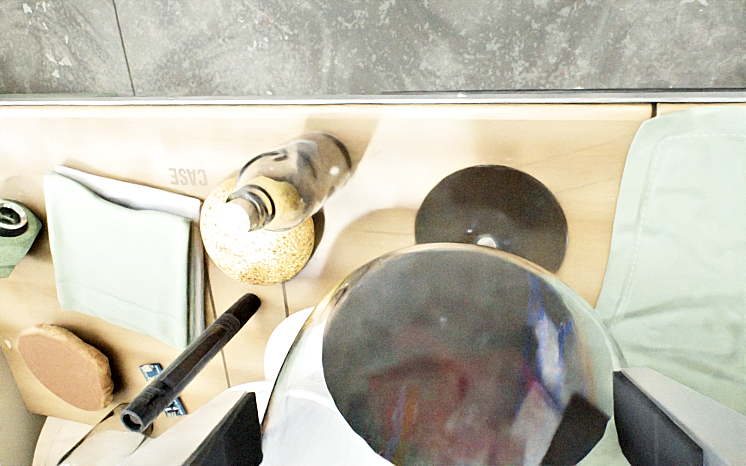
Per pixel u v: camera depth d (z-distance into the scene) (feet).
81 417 1.545
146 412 0.809
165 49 4.307
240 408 0.352
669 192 0.816
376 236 1.004
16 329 1.463
